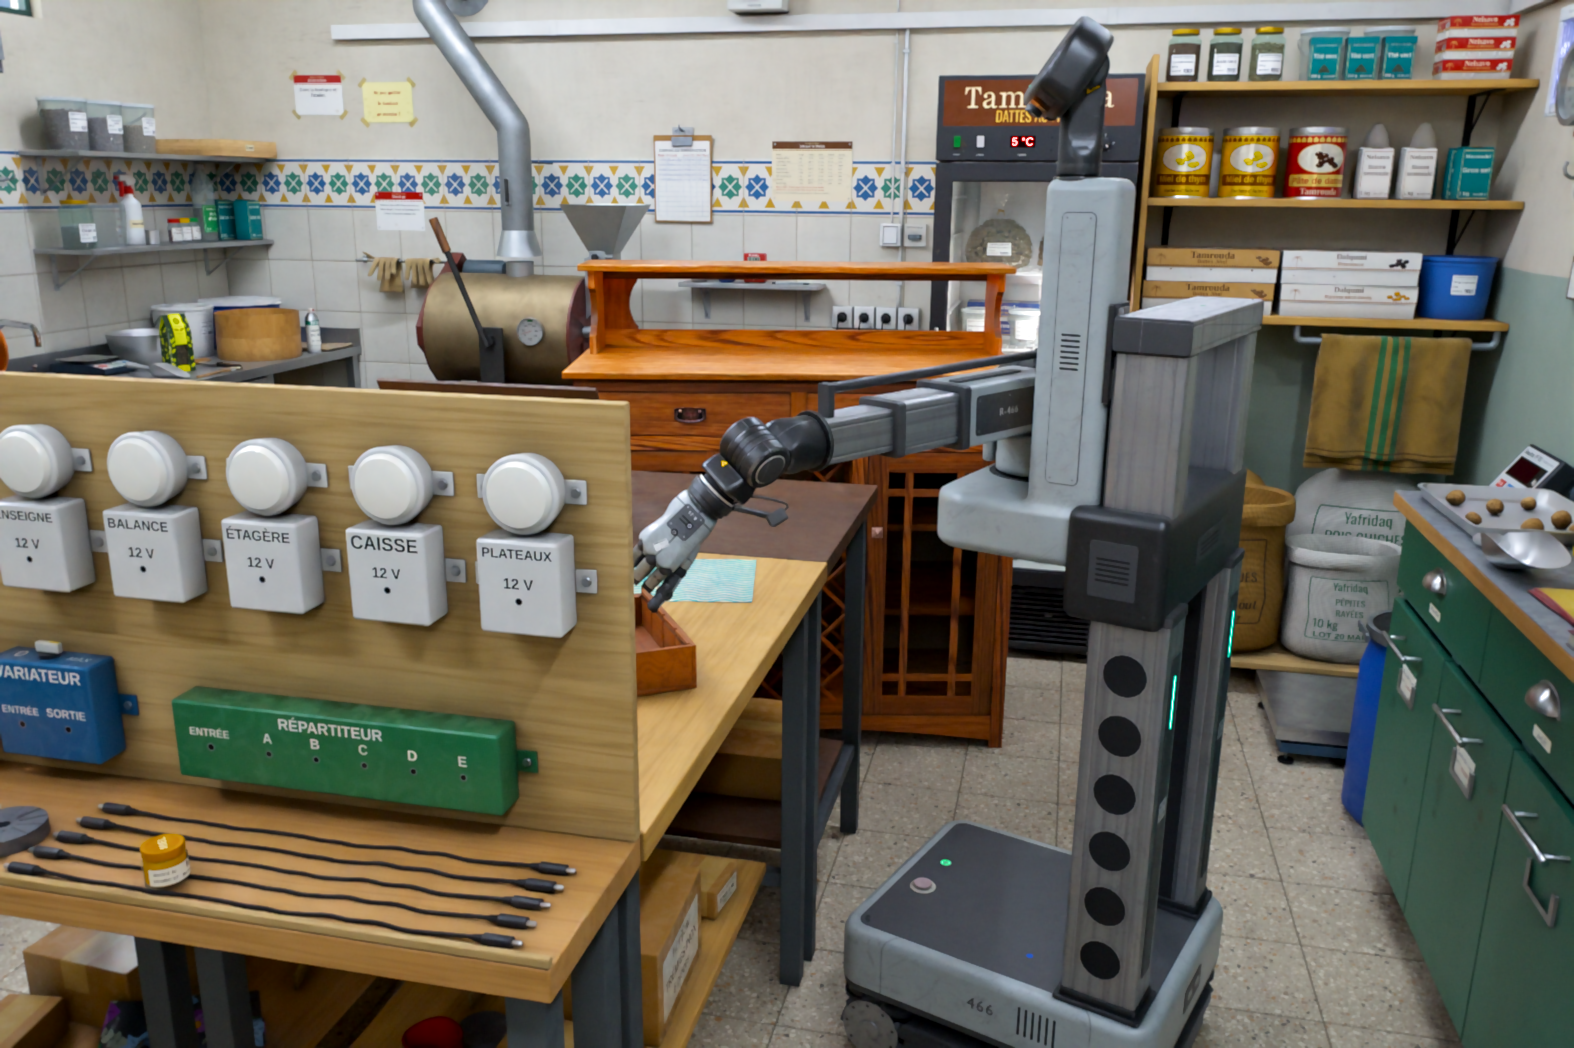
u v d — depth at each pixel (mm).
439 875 1207
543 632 1182
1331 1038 2277
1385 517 4011
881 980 2138
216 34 4856
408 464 1182
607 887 1194
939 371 1799
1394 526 4011
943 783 3245
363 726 1258
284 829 1291
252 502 1224
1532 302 3561
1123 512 1740
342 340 5059
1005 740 3502
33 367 4101
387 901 1155
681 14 4433
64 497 1314
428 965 1090
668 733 1526
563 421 1167
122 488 1255
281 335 4595
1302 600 3792
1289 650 3905
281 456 1212
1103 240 1682
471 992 1932
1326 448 3938
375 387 5091
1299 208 4138
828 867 2837
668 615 1761
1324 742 3328
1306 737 3336
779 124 4455
